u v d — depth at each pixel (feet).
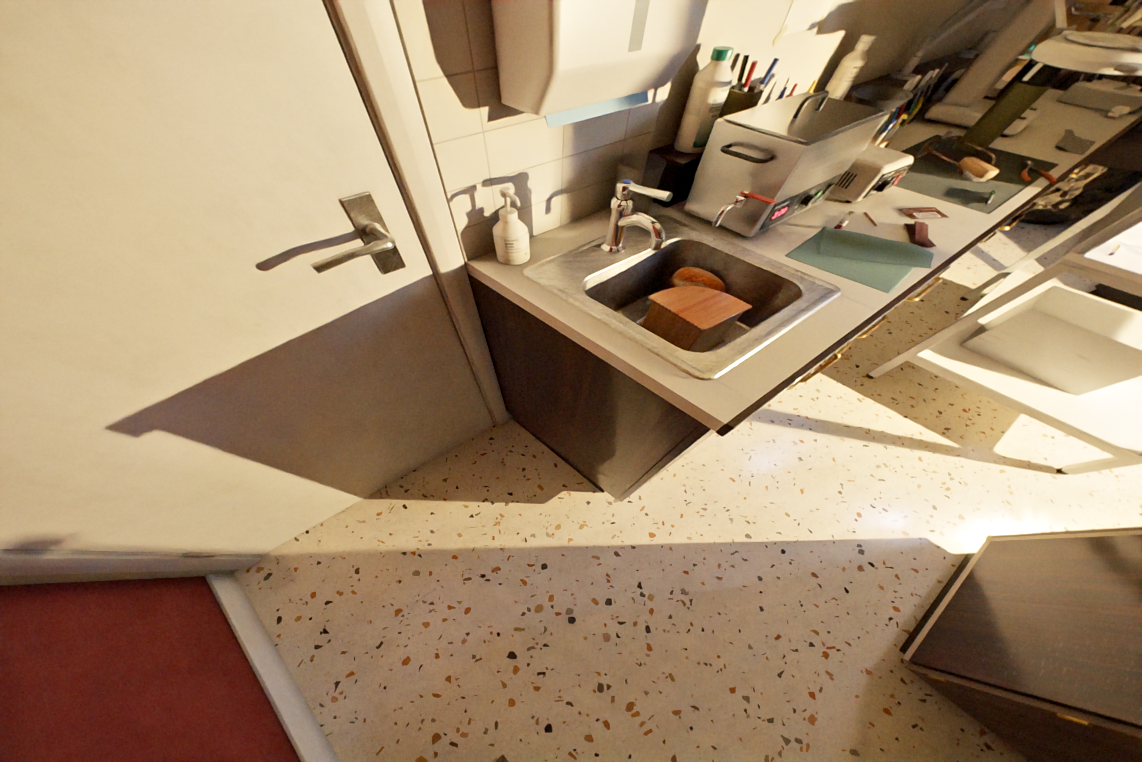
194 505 2.641
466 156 1.779
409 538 3.987
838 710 3.195
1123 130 3.691
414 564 3.836
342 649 3.406
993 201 2.821
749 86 2.418
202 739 2.363
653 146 2.467
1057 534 3.256
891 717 3.172
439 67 1.441
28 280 1.265
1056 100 4.203
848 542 4.016
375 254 1.926
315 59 1.254
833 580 3.794
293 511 3.519
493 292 2.339
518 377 3.266
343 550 3.908
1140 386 4.428
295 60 1.228
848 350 5.685
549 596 3.679
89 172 1.157
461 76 1.508
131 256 1.374
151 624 2.707
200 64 1.119
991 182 3.005
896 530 4.098
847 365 5.506
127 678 2.310
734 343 1.901
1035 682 2.374
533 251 2.365
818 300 2.102
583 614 3.592
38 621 2.188
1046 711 2.257
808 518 4.164
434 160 1.699
